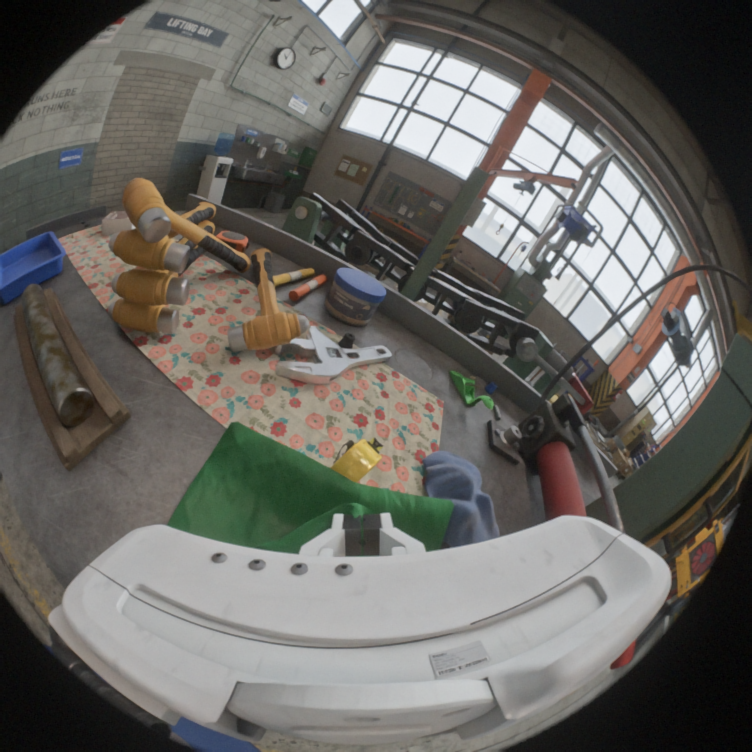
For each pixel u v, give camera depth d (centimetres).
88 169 108.2
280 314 29.5
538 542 5.9
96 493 11.6
